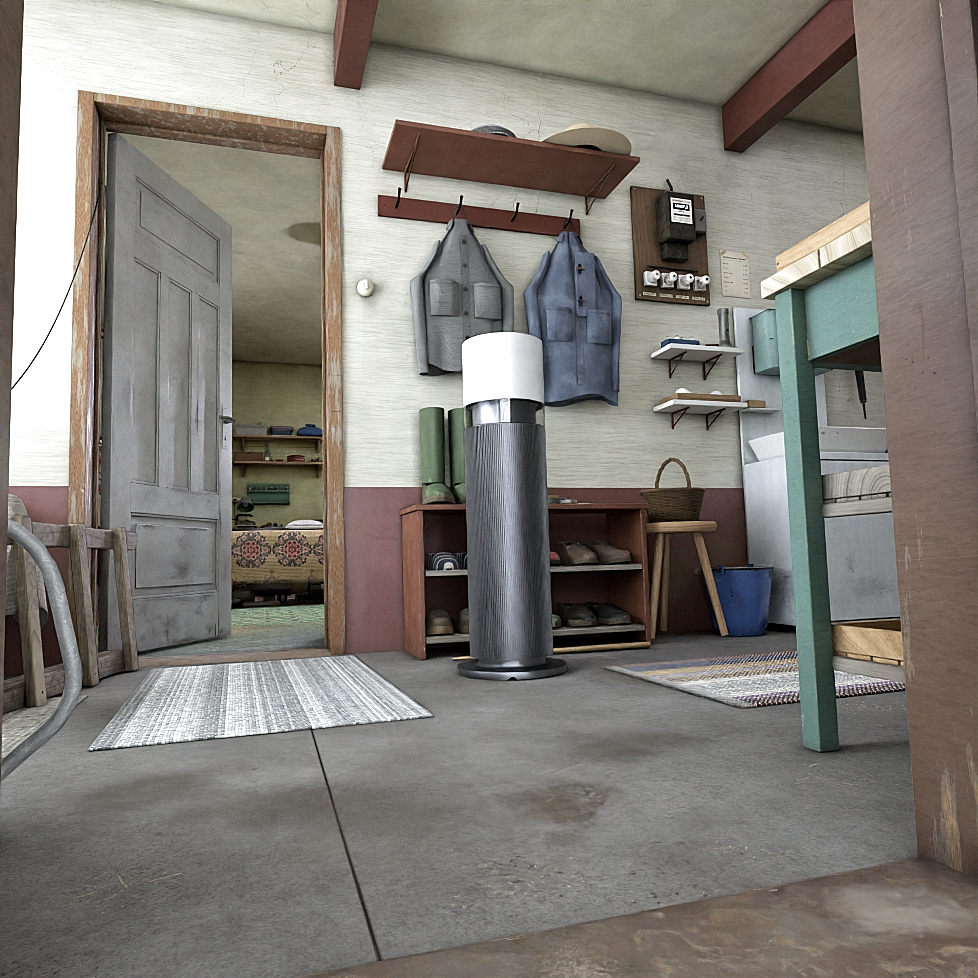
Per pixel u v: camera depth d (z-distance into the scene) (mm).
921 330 728
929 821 719
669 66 2982
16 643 2266
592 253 2848
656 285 3027
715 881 709
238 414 7769
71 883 742
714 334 3139
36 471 2325
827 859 751
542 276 2807
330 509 2577
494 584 1976
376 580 2615
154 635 2727
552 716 1465
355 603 2586
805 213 3347
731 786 995
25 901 704
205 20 2612
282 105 2668
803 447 1189
